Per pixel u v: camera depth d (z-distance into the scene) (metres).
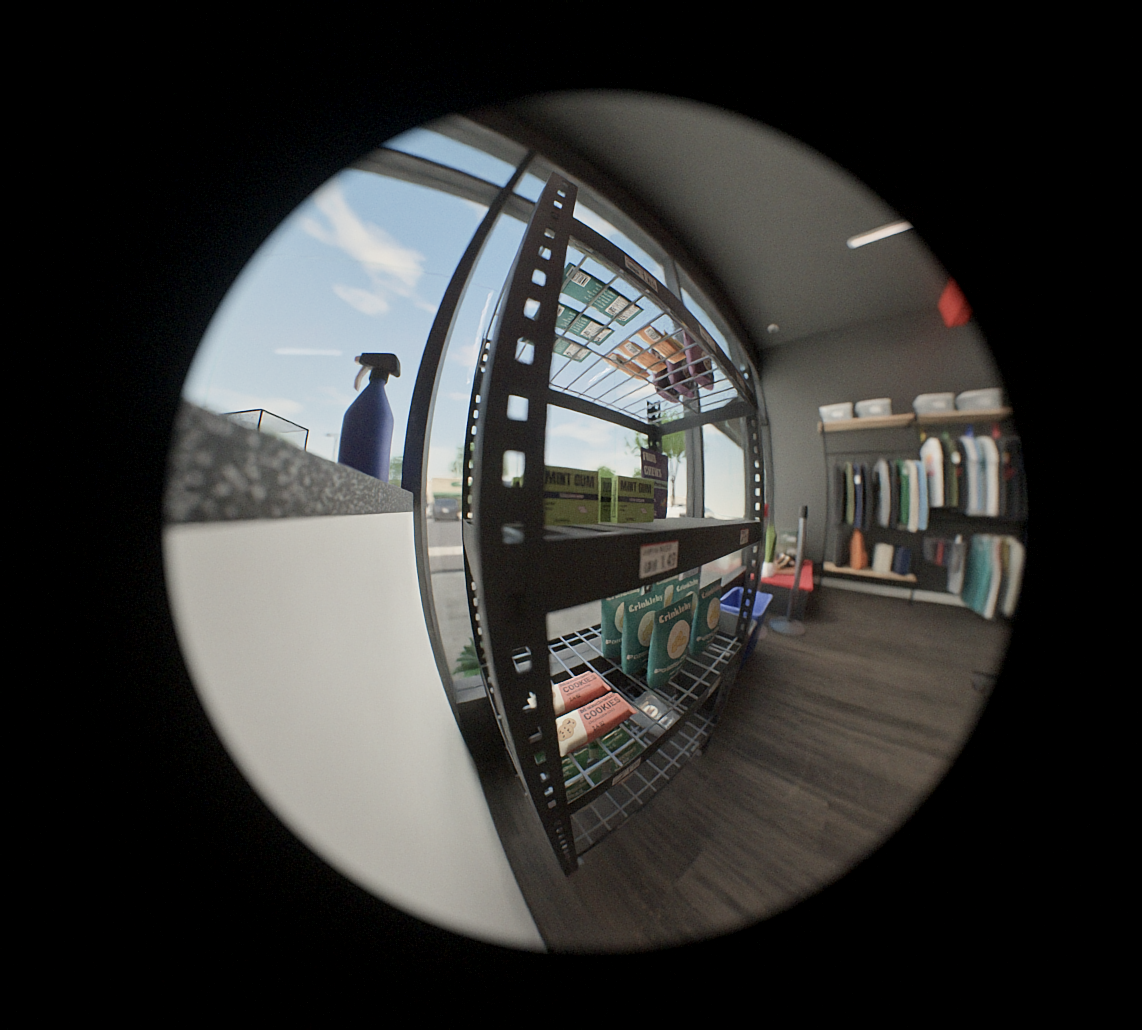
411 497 0.325
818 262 0.711
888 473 1.095
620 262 0.146
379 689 0.103
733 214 0.640
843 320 1.152
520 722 0.111
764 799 0.261
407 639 0.215
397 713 0.116
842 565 1.540
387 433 0.240
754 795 0.285
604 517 0.289
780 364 2.086
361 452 0.207
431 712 0.216
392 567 0.205
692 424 0.618
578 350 0.353
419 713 0.169
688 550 0.221
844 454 1.636
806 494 2.086
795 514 2.218
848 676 0.584
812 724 0.445
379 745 0.069
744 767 0.391
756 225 0.660
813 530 2.023
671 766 0.462
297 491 0.051
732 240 0.879
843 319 1.140
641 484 0.288
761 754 0.416
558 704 0.288
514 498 0.108
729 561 3.466
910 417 0.826
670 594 0.570
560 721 0.251
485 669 0.428
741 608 0.505
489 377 0.094
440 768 0.149
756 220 0.618
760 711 0.609
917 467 0.808
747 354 1.974
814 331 1.536
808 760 0.318
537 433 0.113
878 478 1.213
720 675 0.378
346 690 0.064
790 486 2.257
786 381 2.079
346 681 0.067
